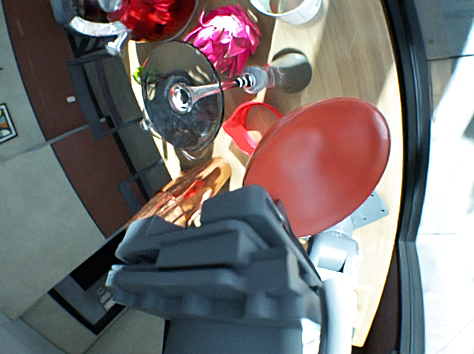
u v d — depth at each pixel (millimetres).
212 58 262
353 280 218
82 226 2311
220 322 53
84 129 2395
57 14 185
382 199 297
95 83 2542
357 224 341
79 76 676
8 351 902
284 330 53
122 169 2863
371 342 1172
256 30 244
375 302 416
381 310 1097
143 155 2691
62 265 2013
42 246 1847
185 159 540
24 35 1709
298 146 165
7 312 1310
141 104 529
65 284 3958
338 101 95
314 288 56
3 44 1498
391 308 791
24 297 1531
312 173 175
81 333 2166
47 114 2146
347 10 198
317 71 267
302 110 92
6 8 1389
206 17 240
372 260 367
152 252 61
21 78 1794
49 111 2167
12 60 1649
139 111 2255
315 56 257
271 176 167
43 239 1871
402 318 596
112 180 2724
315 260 259
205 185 378
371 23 190
